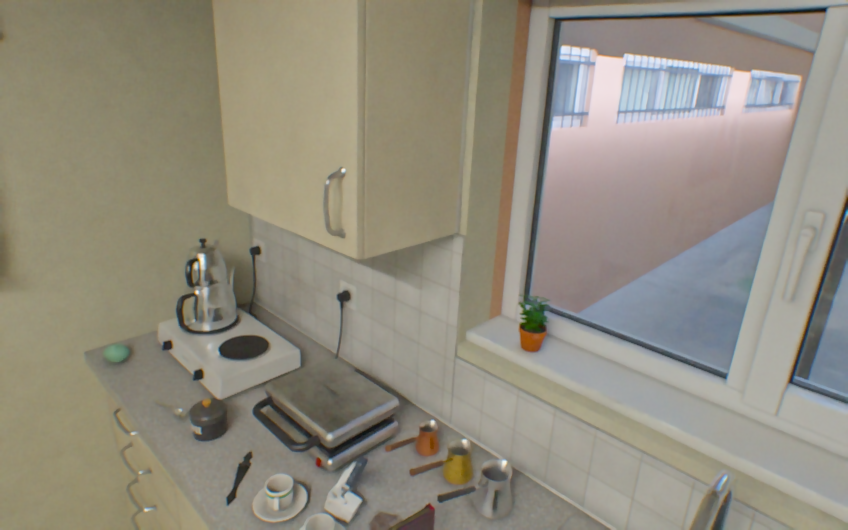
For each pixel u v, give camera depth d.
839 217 0.898
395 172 1.073
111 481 1.887
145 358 1.682
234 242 1.994
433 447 1.318
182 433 1.355
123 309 1.762
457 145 1.189
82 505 1.835
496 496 1.133
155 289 1.823
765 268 0.992
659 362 1.176
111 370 1.609
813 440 0.997
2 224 1.469
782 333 0.975
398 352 1.531
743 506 0.928
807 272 0.928
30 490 1.702
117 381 1.556
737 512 0.939
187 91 1.730
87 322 1.692
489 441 1.343
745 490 0.930
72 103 1.512
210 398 1.382
